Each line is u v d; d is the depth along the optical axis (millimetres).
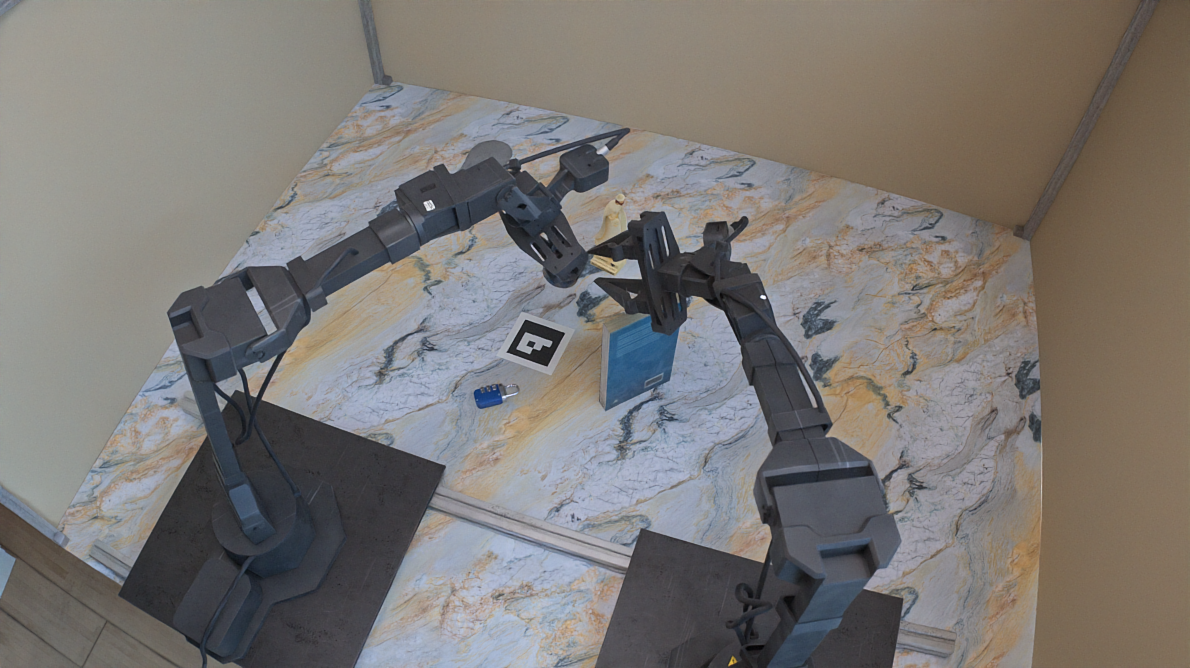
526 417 1148
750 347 719
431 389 1175
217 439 756
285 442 1071
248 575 936
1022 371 1206
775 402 663
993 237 1400
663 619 930
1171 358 772
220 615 857
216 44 1112
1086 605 814
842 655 896
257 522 851
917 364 1214
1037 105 1183
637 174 1476
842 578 536
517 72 1540
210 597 870
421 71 1615
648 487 1081
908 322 1267
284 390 1167
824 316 1272
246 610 882
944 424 1144
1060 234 1236
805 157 1474
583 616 966
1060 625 863
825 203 1439
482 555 1015
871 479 579
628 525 1046
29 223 839
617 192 1444
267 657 878
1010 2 1059
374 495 1026
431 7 1466
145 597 912
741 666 728
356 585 946
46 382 934
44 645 1581
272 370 761
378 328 1244
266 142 1337
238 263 1329
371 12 1512
